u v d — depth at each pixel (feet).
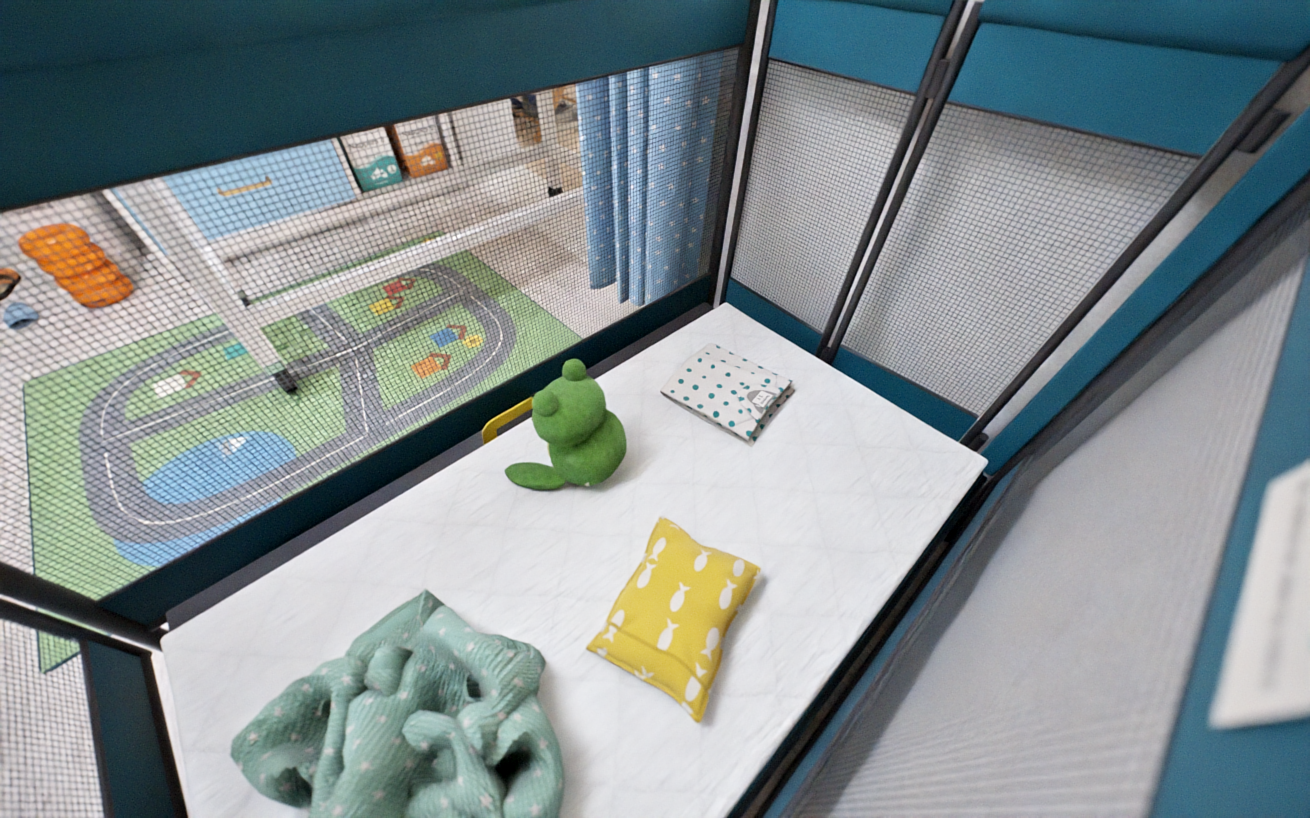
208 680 1.510
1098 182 1.534
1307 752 0.298
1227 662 0.399
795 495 1.980
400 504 1.945
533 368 2.470
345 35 1.250
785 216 2.660
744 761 1.374
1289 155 1.233
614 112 2.600
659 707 1.464
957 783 0.932
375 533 1.857
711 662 1.455
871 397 2.365
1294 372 0.647
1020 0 1.430
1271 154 1.253
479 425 2.439
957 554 1.828
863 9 1.771
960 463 2.093
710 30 2.018
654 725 1.433
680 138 2.264
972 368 2.279
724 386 2.314
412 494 1.977
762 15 2.224
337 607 1.665
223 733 1.416
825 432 2.211
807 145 2.204
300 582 1.725
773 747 1.401
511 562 1.779
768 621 1.638
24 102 0.977
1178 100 1.328
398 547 1.818
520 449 2.138
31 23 0.917
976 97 1.638
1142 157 1.437
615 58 1.799
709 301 3.261
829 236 2.329
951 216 2.033
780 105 2.220
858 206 2.318
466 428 2.388
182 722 1.434
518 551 1.808
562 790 1.274
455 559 1.786
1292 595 0.384
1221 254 1.405
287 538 2.034
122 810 1.297
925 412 2.411
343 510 2.072
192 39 1.070
